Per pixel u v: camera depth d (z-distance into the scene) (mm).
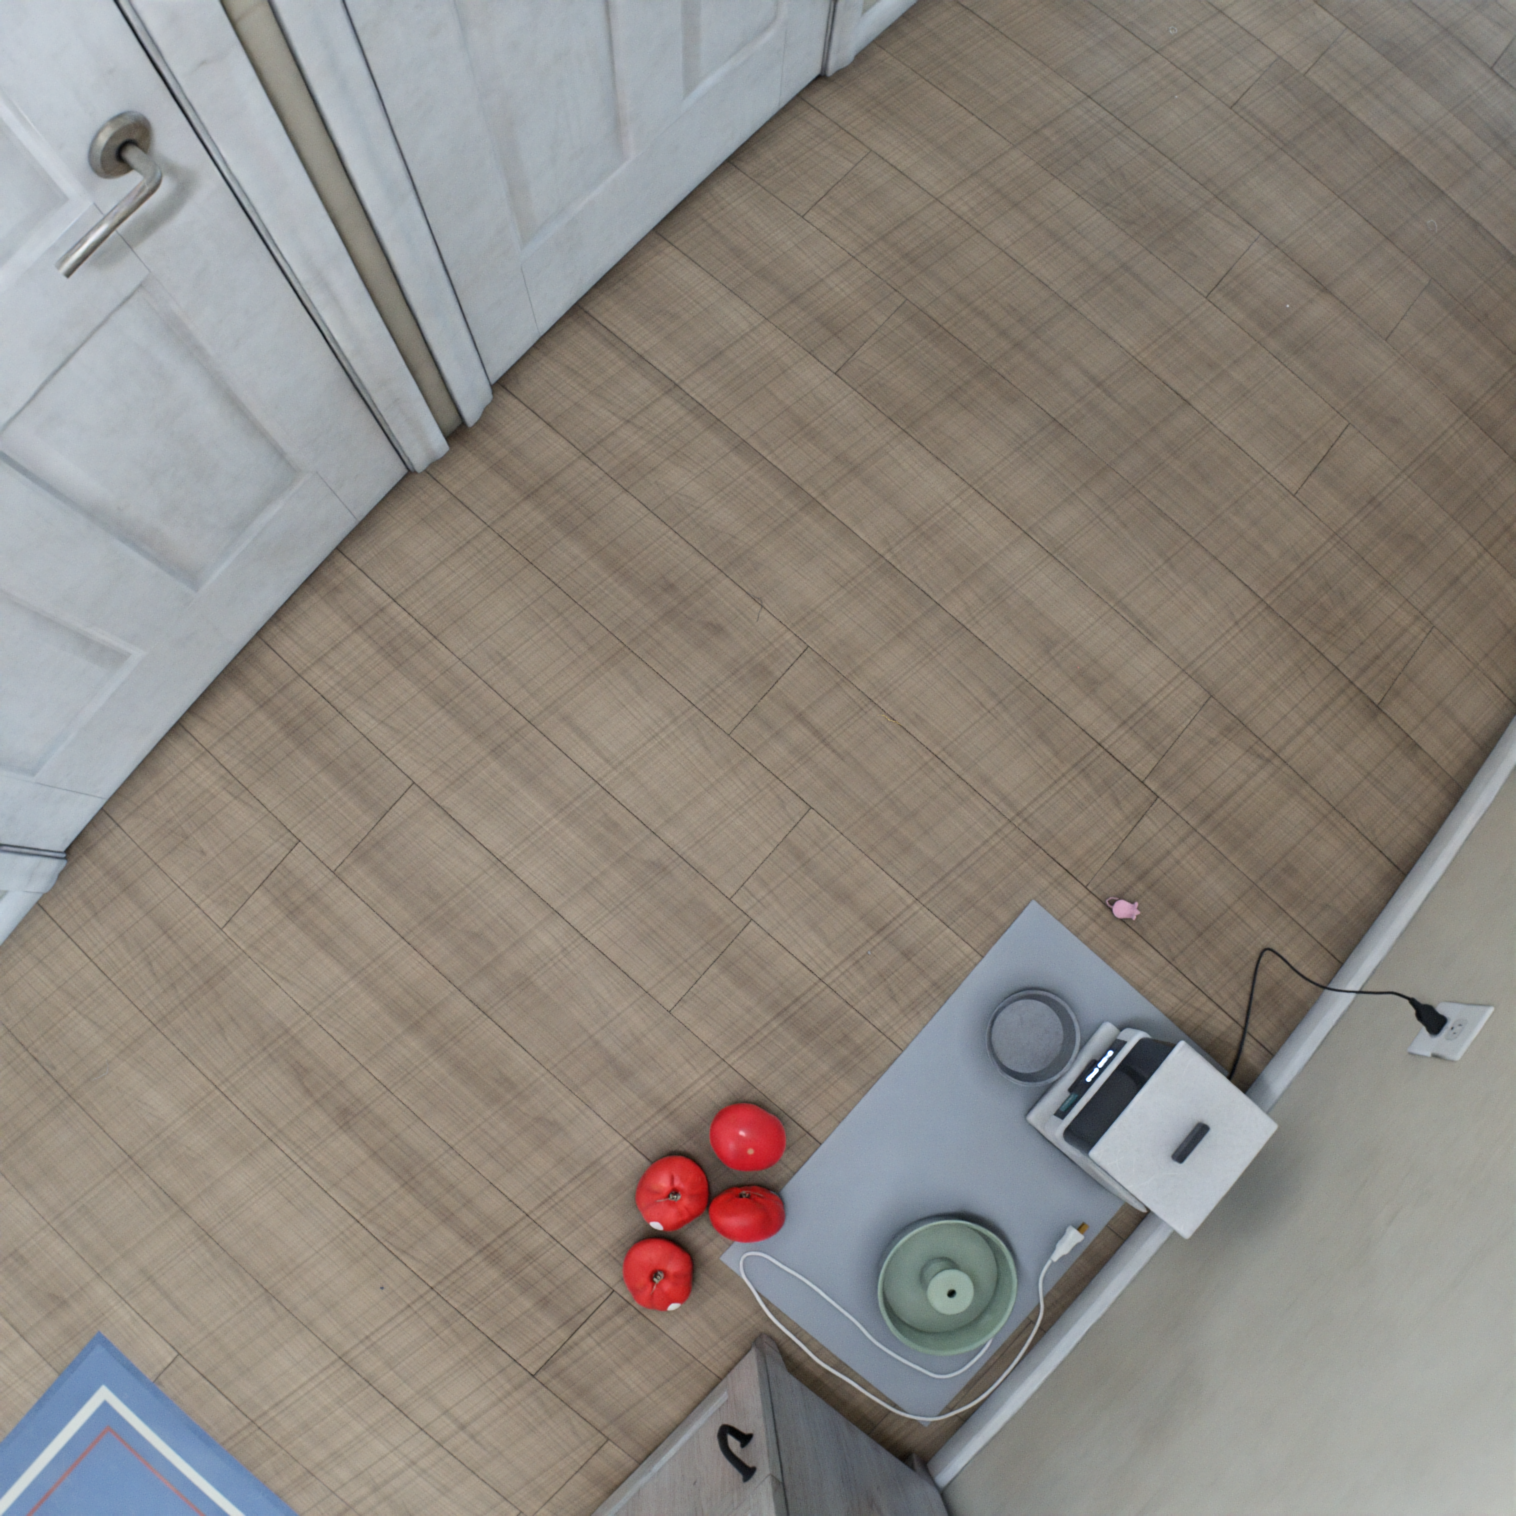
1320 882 1851
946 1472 1659
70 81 859
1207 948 1835
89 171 948
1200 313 1974
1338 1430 1072
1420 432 1956
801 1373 1742
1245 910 1844
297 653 1871
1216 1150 1479
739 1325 1751
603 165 1683
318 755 1851
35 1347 1718
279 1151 1771
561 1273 1757
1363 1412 1061
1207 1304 1468
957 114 2016
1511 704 1896
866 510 1916
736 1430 1359
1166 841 1856
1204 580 1912
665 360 1943
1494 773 1821
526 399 1931
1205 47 2050
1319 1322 1239
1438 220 2014
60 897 1814
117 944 1807
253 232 1190
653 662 1879
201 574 1622
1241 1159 1478
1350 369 1968
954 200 1992
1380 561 1923
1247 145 2023
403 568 1891
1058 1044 1806
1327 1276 1293
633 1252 1710
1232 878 1850
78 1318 1727
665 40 1544
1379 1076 1523
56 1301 1730
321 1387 1724
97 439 1226
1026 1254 1767
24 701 1449
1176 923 1840
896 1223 1771
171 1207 1756
